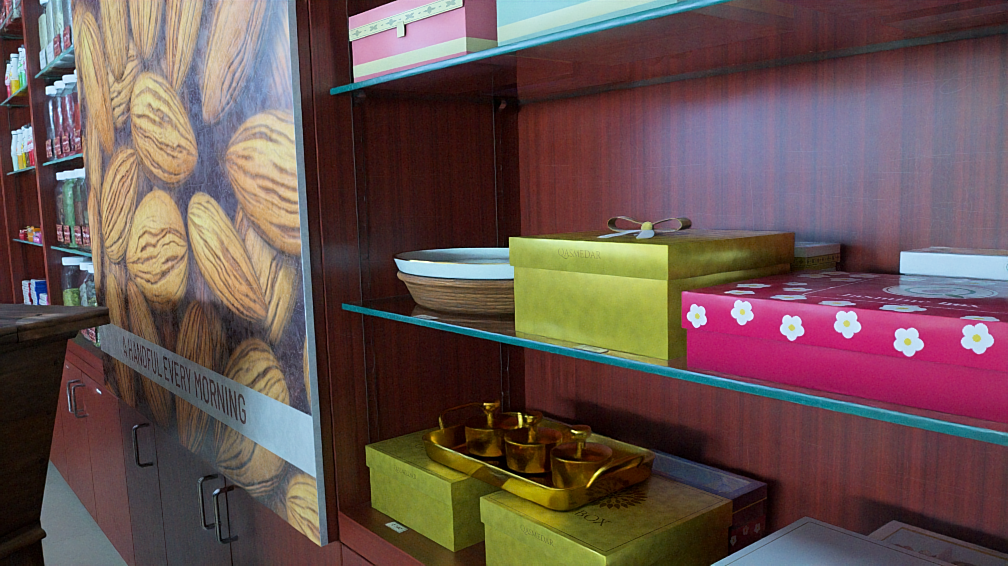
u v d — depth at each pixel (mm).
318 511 1075
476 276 907
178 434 1558
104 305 1947
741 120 934
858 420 859
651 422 1093
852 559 701
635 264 678
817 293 598
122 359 1858
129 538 2145
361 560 1056
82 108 1924
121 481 2144
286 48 1005
